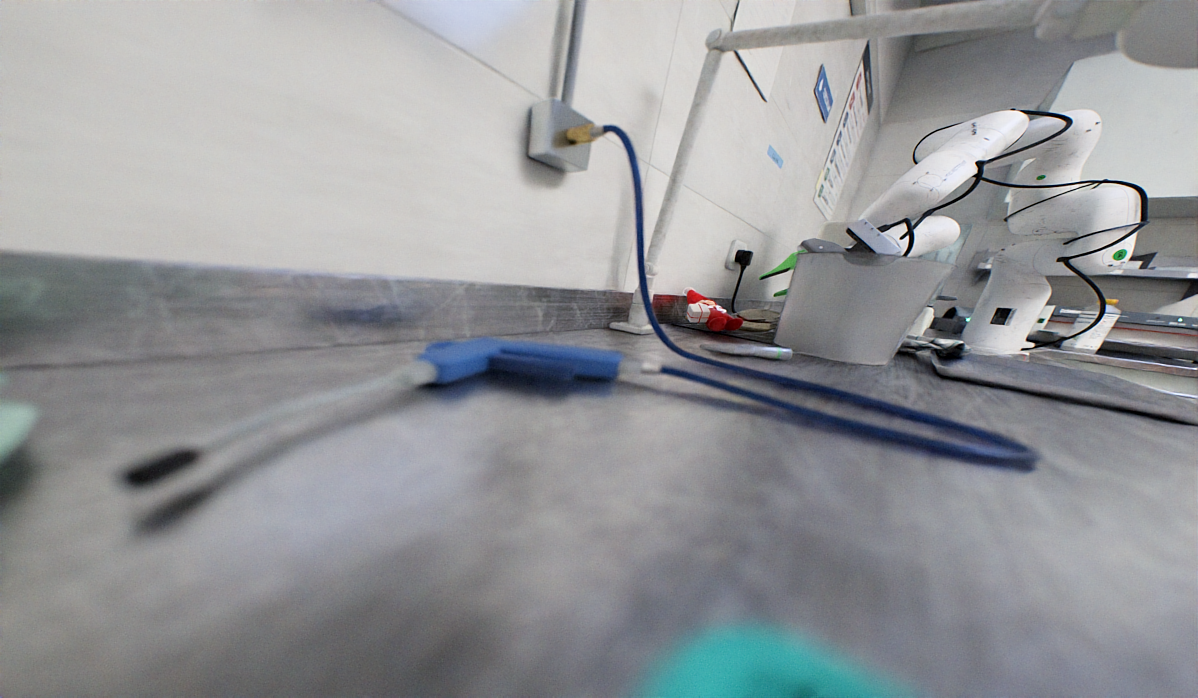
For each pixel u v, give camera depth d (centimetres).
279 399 16.1
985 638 7.9
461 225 31.9
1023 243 73.7
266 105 20.8
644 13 39.6
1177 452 22.1
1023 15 26.0
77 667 5.6
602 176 42.9
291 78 21.2
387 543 8.7
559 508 10.7
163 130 18.4
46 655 5.8
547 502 10.9
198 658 5.9
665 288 63.7
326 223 24.6
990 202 149.7
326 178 23.9
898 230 56.9
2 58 14.8
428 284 29.4
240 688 5.6
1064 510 13.7
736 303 89.7
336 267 25.9
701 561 9.2
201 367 19.0
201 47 18.4
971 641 7.7
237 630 6.4
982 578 9.7
